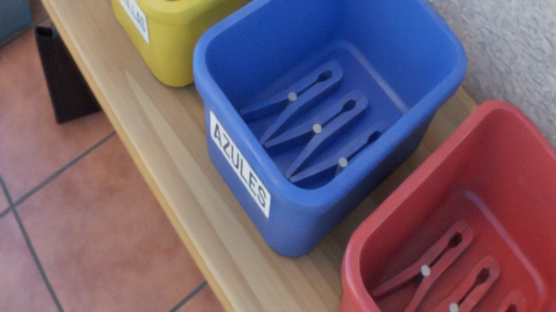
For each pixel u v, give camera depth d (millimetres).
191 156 332
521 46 330
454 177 316
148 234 799
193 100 350
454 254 308
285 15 323
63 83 805
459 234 316
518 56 335
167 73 340
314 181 327
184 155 332
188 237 312
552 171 285
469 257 319
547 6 303
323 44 373
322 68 356
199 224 313
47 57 758
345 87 364
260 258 309
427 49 328
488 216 333
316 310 299
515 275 317
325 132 334
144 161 328
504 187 318
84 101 850
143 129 337
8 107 865
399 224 278
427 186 276
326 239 319
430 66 331
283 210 272
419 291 295
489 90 367
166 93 350
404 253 315
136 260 779
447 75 316
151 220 809
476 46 361
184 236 318
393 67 357
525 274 318
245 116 335
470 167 324
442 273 306
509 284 314
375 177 312
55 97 818
